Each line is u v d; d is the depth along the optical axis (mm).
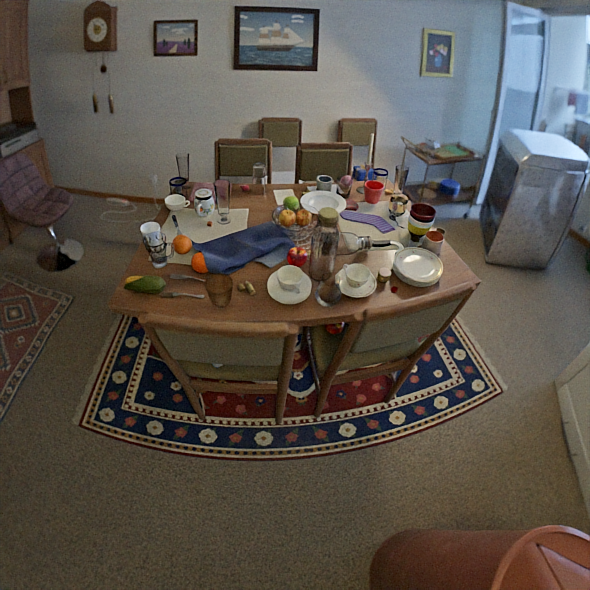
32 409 374
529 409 378
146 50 2197
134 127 2318
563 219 1213
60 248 1511
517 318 990
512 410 426
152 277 713
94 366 787
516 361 700
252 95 2334
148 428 543
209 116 2345
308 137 2439
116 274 1499
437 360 906
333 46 2298
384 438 534
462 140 2573
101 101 2250
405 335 569
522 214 1403
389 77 2383
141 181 2424
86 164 2356
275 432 623
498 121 2212
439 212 2369
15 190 1326
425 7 2278
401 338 574
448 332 1071
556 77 2543
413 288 746
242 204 1306
